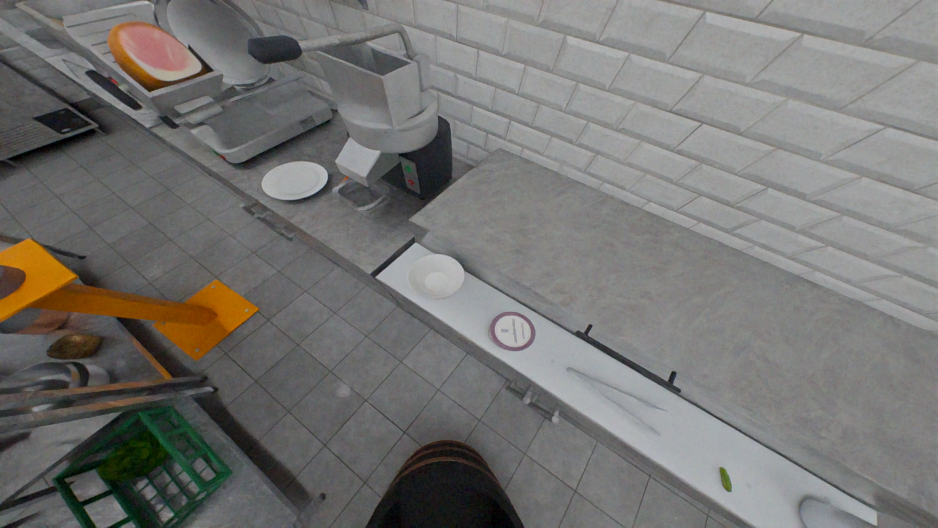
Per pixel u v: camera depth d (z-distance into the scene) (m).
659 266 0.598
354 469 1.153
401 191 0.880
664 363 0.488
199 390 1.190
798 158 0.453
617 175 0.672
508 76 0.621
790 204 0.514
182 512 0.855
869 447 0.431
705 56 0.417
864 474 0.412
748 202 0.552
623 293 0.558
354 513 1.080
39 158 2.048
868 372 0.494
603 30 0.460
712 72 0.427
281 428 1.218
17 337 1.195
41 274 0.799
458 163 0.966
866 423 0.449
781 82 0.395
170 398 1.056
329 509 1.083
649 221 0.667
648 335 0.513
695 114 0.483
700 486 0.501
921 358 0.513
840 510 0.458
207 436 1.037
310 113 0.968
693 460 0.522
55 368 1.033
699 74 0.437
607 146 0.625
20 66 1.998
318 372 1.348
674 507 1.134
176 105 0.763
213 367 1.338
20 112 1.802
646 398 0.576
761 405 0.457
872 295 0.564
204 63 0.698
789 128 0.429
